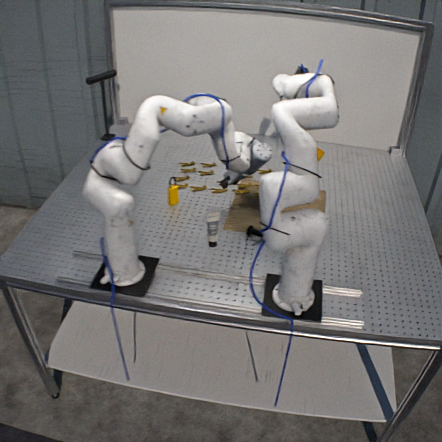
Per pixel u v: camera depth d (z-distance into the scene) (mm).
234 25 1950
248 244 1563
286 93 1197
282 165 2018
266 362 1860
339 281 1422
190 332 1984
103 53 2349
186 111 1147
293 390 1746
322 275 1444
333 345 1935
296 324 1275
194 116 1155
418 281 1424
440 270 1468
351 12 1778
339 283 1415
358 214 1727
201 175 1927
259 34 1956
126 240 1267
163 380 1772
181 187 1847
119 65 2162
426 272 1460
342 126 2156
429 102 2212
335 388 1751
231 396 1721
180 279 1414
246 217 1689
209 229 1502
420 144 2369
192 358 1869
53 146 2745
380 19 1777
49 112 2597
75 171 1937
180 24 1987
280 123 1092
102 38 2295
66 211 1692
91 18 2231
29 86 2535
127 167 1175
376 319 1290
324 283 1414
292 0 2030
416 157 2421
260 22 1920
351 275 1445
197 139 2206
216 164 2008
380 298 1361
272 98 2138
